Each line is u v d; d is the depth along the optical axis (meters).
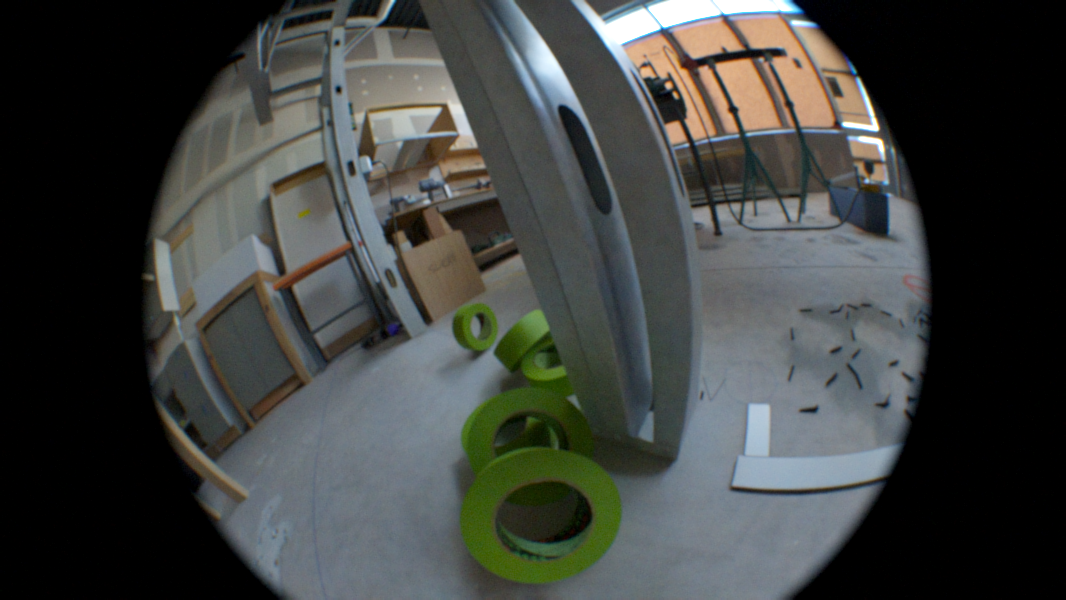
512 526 0.159
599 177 0.186
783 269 0.346
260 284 0.675
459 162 2.418
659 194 0.090
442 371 0.561
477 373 0.498
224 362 0.391
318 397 0.656
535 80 0.104
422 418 0.390
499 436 0.302
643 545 0.100
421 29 1.424
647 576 0.067
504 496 0.121
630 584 0.065
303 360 0.970
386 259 0.863
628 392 0.188
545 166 0.122
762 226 0.656
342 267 1.470
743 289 0.376
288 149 0.904
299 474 0.222
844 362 0.090
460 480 0.234
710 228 0.903
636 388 0.204
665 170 0.082
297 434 0.393
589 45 0.059
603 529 0.107
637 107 0.071
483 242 2.753
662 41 1.070
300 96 0.723
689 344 0.116
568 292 0.164
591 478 0.136
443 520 0.172
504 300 0.978
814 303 0.206
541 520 0.161
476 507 0.112
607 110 0.080
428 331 0.967
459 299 1.194
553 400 0.223
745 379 0.207
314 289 1.278
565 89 0.128
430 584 0.079
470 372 0.512
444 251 1.126
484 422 0.197
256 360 0.629
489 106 0.117
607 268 0.154
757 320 0.279
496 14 0.072
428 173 2.164
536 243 0.160
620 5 0.836
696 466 0.151
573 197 0.126
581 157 0.185
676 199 0.086
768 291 0.321
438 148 2.025
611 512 0.117
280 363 0.782
